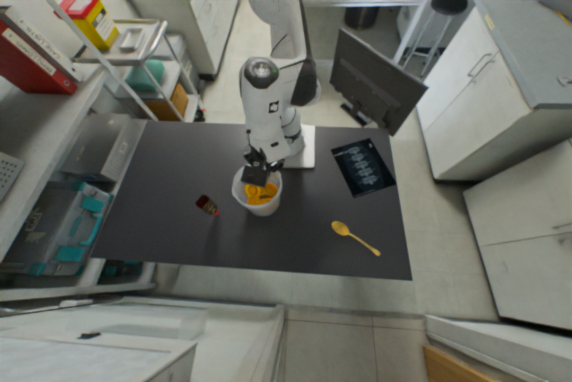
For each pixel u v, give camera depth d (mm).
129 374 271
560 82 1008
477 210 1538
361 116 2118
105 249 922
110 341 372
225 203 991
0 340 351
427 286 1495
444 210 1714
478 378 943
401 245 888
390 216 940
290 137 946
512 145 1262
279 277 1551
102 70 1069
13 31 788
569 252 1013
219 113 2215
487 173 1586
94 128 1301
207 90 2358
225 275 1569
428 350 1293
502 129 1160
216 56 2280
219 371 456
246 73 373
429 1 1994
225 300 1501
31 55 843
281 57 701
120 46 1293
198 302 1387
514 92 1103
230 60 2552
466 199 1642
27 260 912
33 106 981
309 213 958
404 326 1404
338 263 867
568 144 1035
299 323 1430
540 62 1073
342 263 867
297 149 1050
